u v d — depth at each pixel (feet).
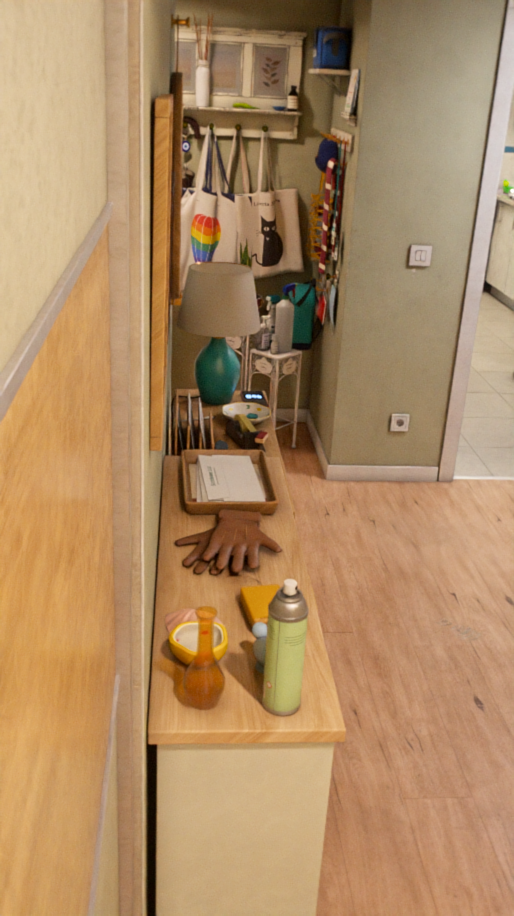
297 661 3.719
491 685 9.209
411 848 7.180
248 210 14.152
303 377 15.748
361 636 9.904
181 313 8.643
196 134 13.826
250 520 5.322
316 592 10.708
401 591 10.833
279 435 15.380
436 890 6.816
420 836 7.300
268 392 15.811
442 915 6.613
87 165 1.935
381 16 11.200
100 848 2.433
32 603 1.300
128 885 3.544
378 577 11.112
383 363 13.087
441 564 11.501
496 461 14.814
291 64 13.600
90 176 2.001
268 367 13.980
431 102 11.663
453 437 13.624
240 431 8.104
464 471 14.352
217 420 8.606
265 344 14.030
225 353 8.825
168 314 4.595
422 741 8.364
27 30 1.179
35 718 1.346
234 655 4.198
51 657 1.507
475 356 20.618
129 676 3.132
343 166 12.400
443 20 11.275
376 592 10.781
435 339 12.999
